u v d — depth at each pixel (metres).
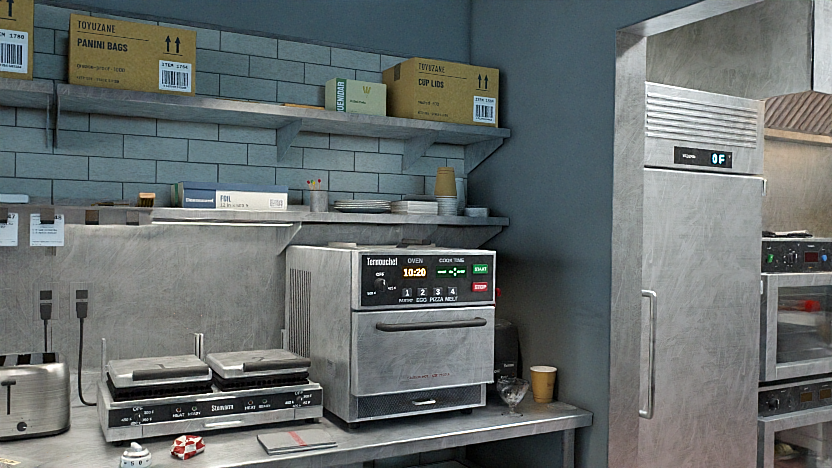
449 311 2.017
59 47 2.142
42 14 2.118
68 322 2.163
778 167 3.793
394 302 1.931
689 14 1.948
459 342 2.035
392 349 1.932
